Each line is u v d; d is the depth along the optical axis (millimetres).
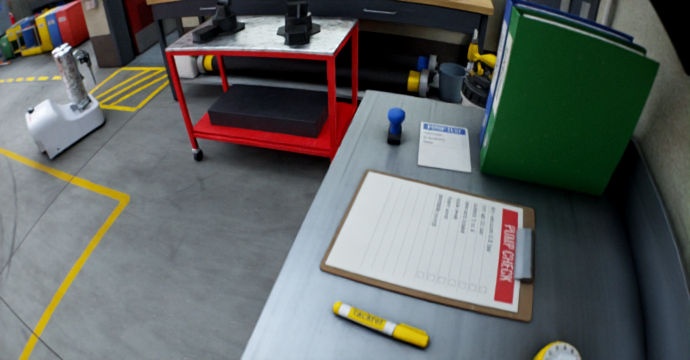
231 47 1488
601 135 528
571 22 468
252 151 2122
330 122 1645
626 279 467
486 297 468
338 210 601
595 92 482
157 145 2197
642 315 411
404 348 427
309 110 1847
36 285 1352
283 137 1850
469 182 647
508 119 574
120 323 1282
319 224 580
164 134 2285
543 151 592
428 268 509
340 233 559
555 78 495
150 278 1468
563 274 491
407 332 426
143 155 2124
